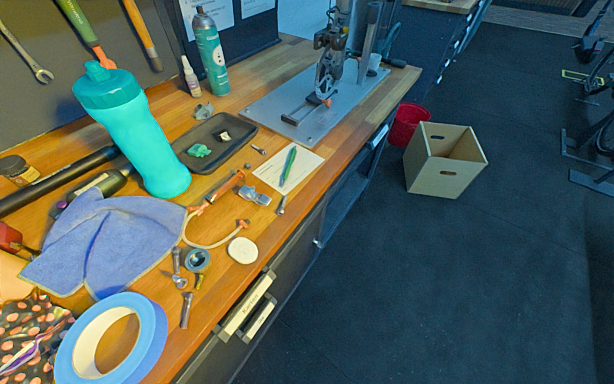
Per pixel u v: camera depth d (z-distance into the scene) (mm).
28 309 344
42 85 497
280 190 504
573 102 2305
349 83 787
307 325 1071
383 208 1488
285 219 459
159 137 407
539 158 1789
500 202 1521
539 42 3327
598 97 2367
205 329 342
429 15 1555
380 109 708
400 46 1768
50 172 537
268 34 999
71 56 513
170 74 703
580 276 1217
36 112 508
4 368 305
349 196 1270
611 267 1248
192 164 552
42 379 289
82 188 446
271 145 600
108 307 323
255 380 947
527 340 1037
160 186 457
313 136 605
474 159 1377
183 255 411
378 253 1295
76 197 424
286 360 989
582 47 3000
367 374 960
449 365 979
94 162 527
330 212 1203
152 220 439
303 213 479
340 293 1160
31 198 469
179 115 685
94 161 527
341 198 1261
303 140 595
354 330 1059
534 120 2108
